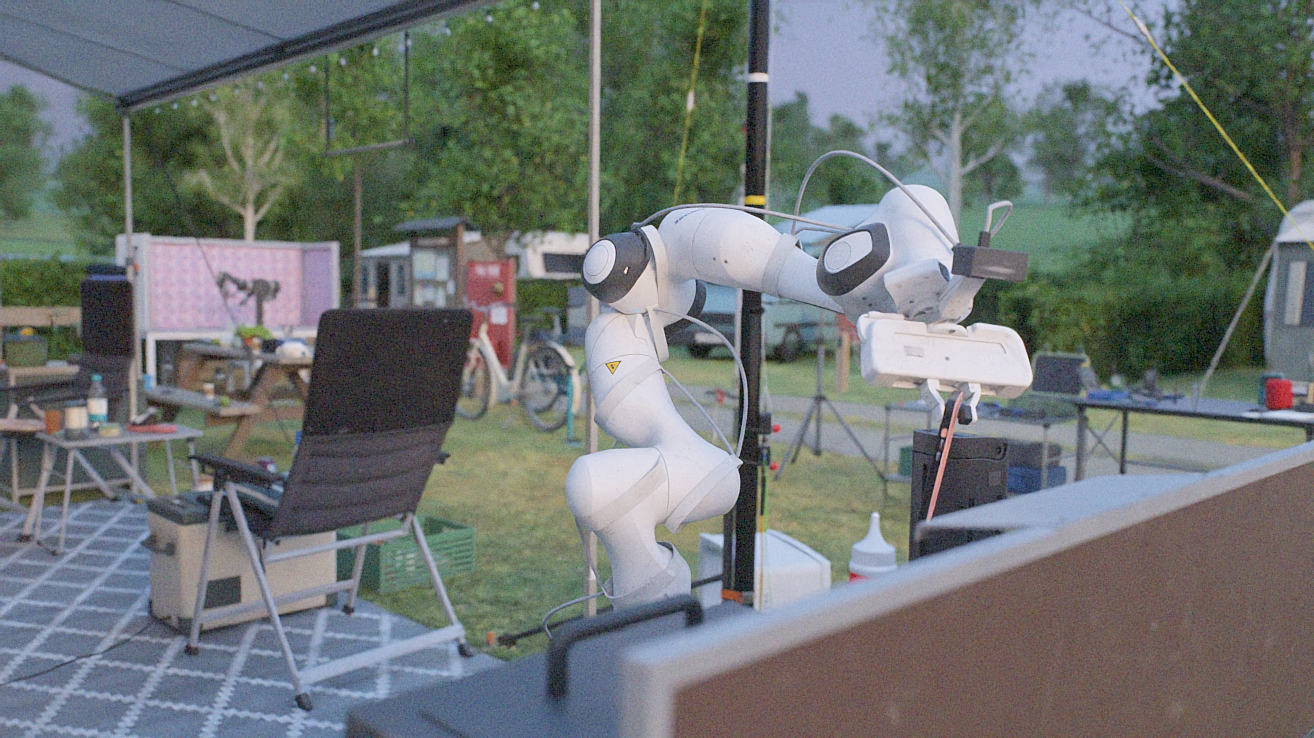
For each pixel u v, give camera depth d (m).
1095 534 0.717
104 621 3.777
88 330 5.471
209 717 2.972
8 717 2.949
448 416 3.402
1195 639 0.875
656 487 1.451
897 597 0.548
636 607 0.693
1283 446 8.909
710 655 0.448
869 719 0.540
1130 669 0.781
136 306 6.085
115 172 35.720
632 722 0.431
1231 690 0.951
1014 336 1.248
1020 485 5.483
